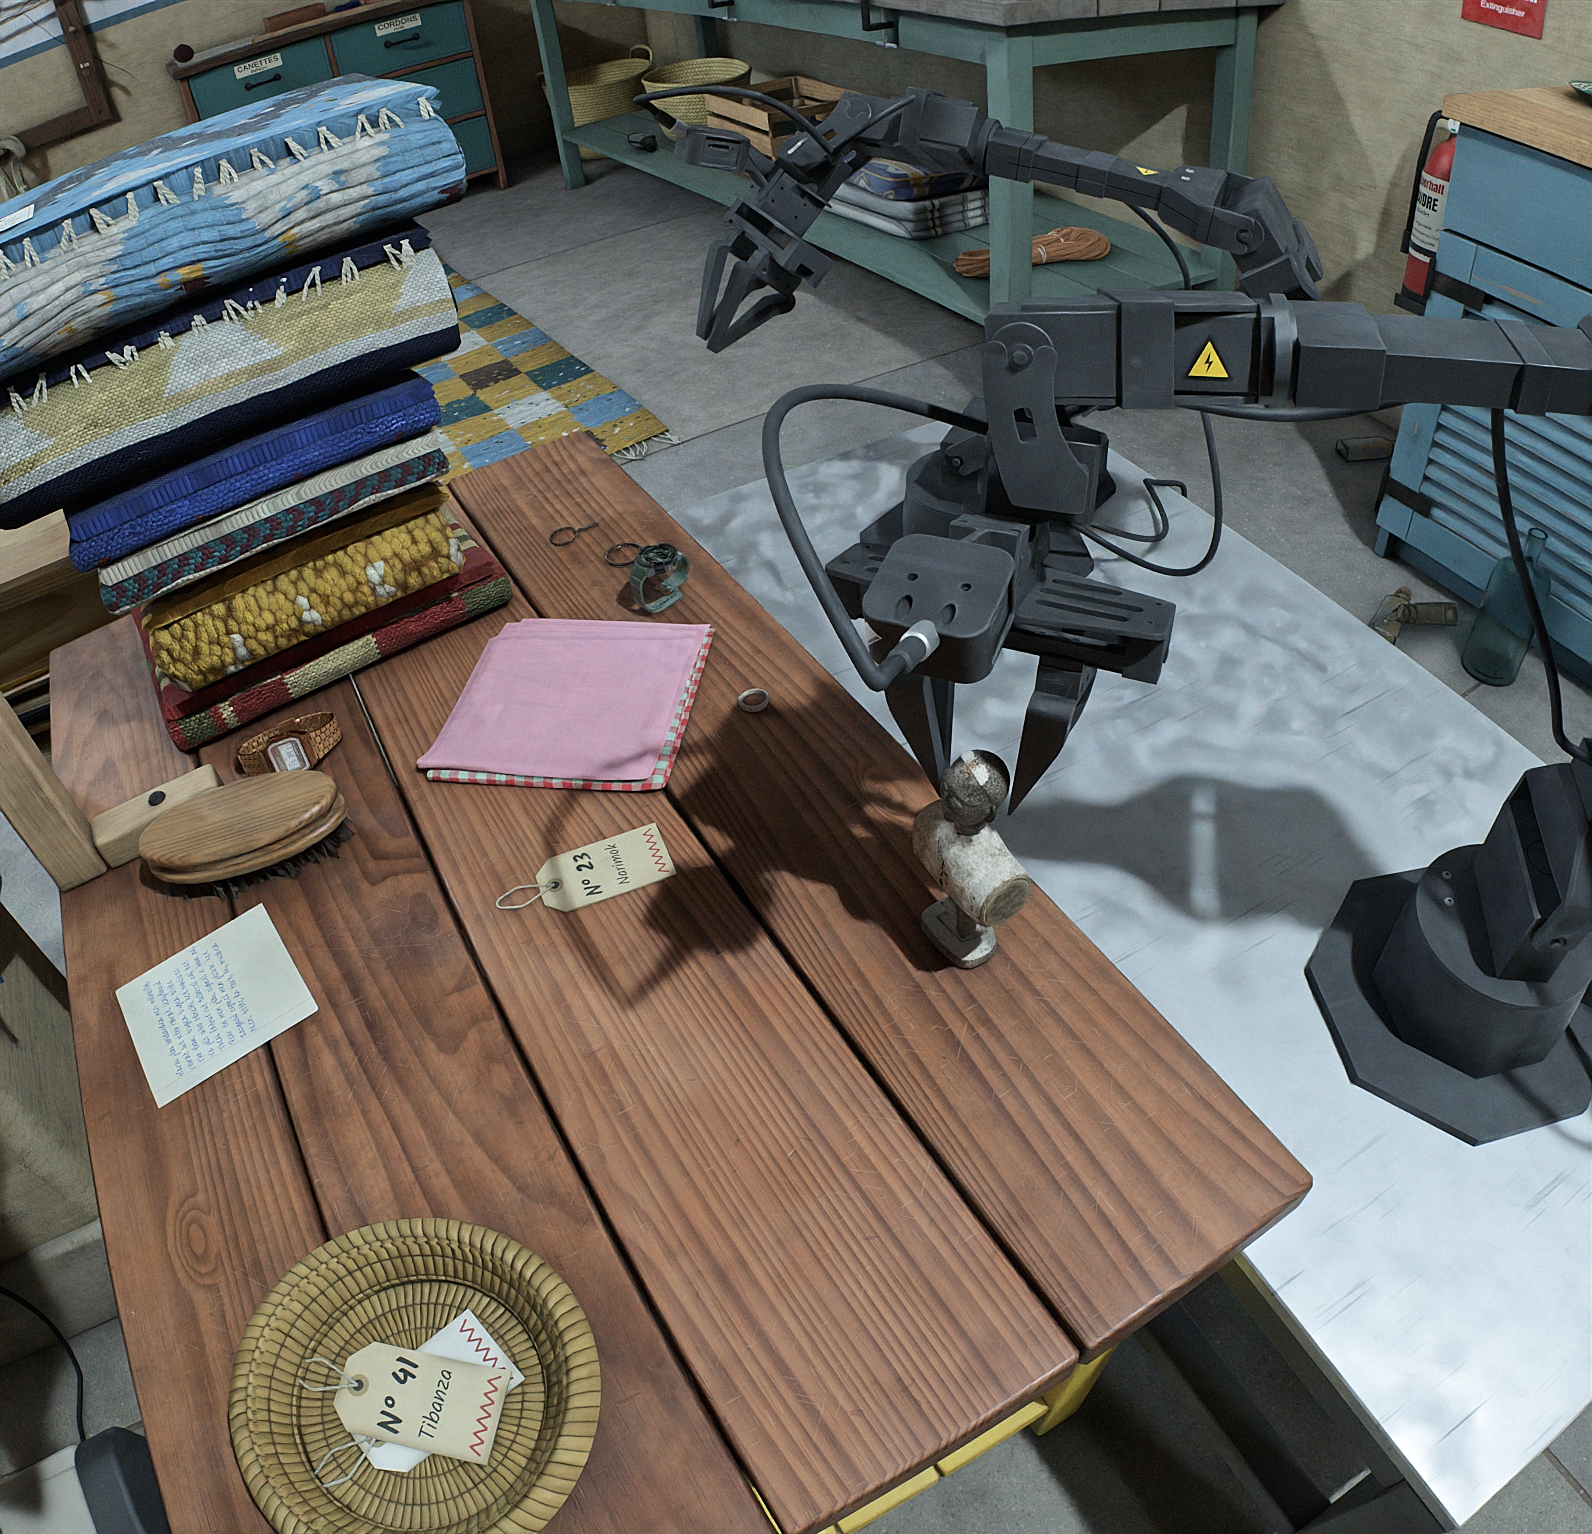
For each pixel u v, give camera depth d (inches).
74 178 25.32
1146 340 15.61
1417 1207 21.92
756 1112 21.91
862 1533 32.22
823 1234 19.93
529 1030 23.81
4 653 40.39
